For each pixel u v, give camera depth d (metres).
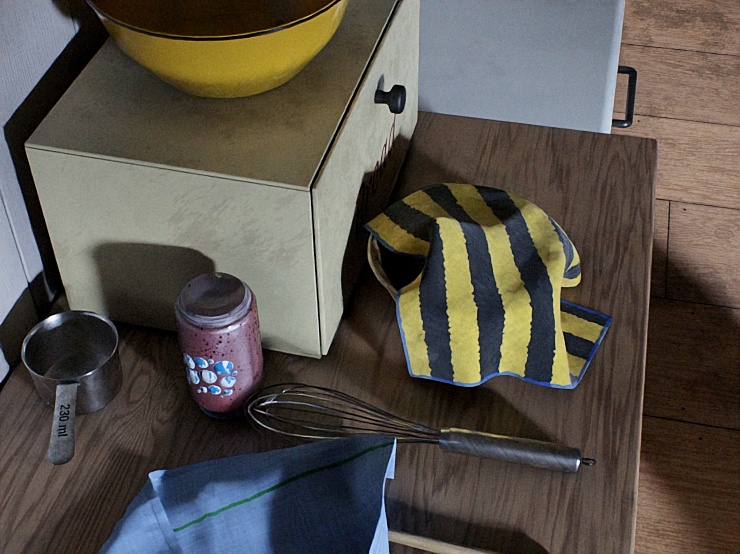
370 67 0.972
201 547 0.853
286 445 0.902
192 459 0.917
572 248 0.993
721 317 2.280
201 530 0.860
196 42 0.847
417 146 1.220
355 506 0.861
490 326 0.922
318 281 0.920
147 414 0.951
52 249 1.043
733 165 2.640
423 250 0.960
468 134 1.235
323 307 0.941
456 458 0.915
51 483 0.901
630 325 1.022
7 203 0.947
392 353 0.999
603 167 1.190
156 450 0.924
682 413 2.099
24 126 0.957
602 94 1.598
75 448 0.926
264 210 0.881
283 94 0.944
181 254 0.940
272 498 0.867
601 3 1.781
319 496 0.864
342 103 0.934
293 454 0.881
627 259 1.086
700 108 2.808
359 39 1.005
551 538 0.859
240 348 0.887
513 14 1.759
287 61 0.893
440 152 1.212
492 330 0.925
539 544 0.855
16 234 0.970
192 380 0.918
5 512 0.881
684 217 2.506
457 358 0.934
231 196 0.879
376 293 1.055
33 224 0.998
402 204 1.015
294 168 0.871
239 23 1.019
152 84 0.956
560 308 1.035
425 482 0.898
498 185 1.170
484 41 1.703
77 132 0.908
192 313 0.867
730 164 2.643
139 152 0.887
